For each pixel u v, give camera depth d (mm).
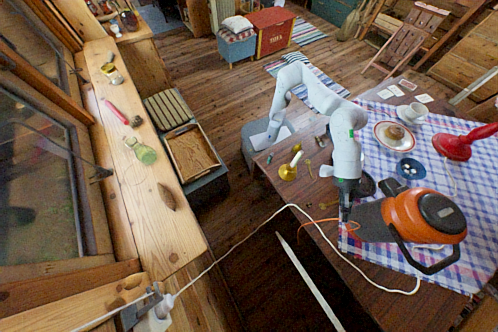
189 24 2694
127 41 1045
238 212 1349
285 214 1337
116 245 441
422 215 366
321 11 2850
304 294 1094
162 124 1173
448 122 845
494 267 547
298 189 685
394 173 714
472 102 1912
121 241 446
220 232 1278
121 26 1113
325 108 499
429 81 2093
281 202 1384
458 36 2012
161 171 543
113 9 1171
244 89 2052
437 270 388
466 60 1812
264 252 1212
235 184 1463
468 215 629
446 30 2065
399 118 861
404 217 387
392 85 984
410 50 1919
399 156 753
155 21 2908
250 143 1314
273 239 1252
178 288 538
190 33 2708
